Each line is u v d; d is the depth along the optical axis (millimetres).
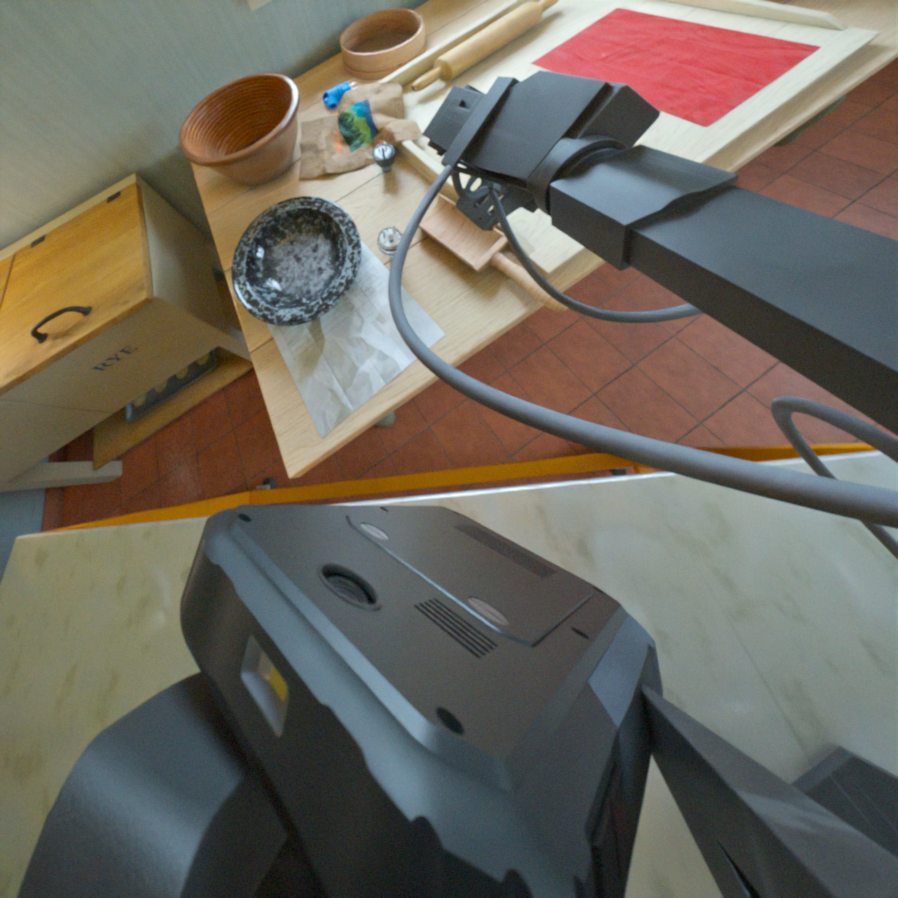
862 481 253
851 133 1114
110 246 762
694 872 191
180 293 769
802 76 483
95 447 1116
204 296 887
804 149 1128
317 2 890
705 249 106
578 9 737
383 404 410
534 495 300
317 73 954
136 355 757
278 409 443
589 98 152
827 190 1037
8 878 261
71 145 835
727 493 269
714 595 243
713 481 70
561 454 863
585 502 289
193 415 1211
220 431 1149
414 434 981
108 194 901
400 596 58
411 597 59
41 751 297
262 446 1082
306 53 967
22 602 369
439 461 927
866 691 207
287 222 610
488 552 93
